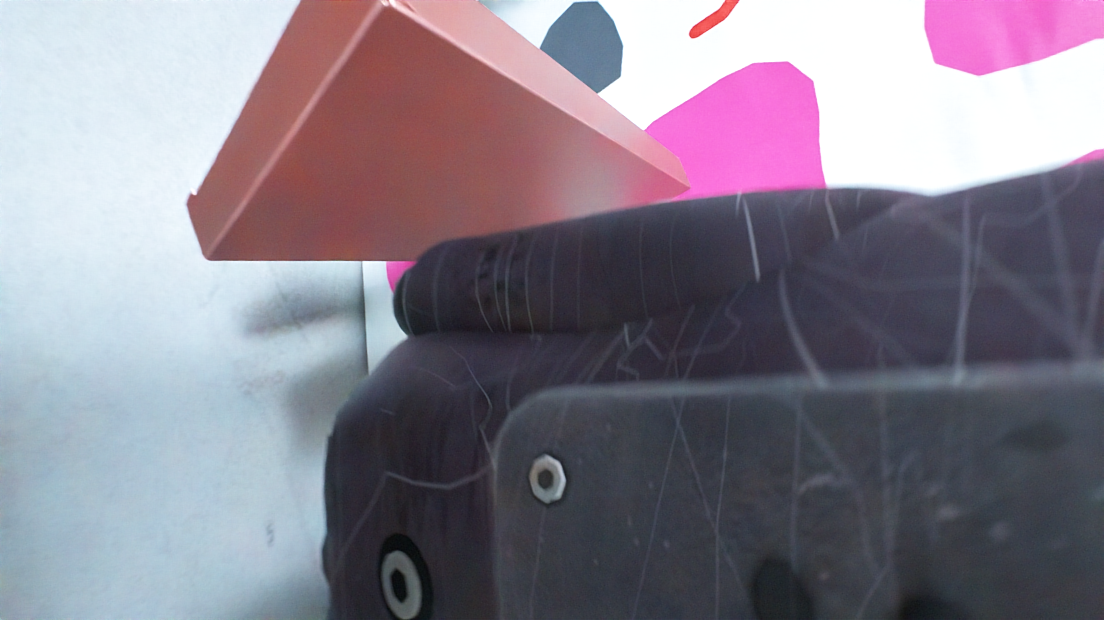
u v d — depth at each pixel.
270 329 0.296
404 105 0.071
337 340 0.339
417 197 0.103
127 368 0.234
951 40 0.135
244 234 0.092
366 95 0.065
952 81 0.135
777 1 0.160
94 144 0.217
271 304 0.295
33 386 0.206
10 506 0.203
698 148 0.182
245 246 0.097
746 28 0.167
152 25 0.232
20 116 0.196
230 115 0.266
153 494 0.248
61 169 0.208
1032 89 0.126
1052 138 0.125
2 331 0.197
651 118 0.192
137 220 0.233
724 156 0.176
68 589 0.222
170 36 0.239
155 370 0.245
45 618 0.216
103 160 0.220
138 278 0.235
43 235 0.205
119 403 0.233
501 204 0.126
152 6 0.232
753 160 0.170
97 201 0.220
